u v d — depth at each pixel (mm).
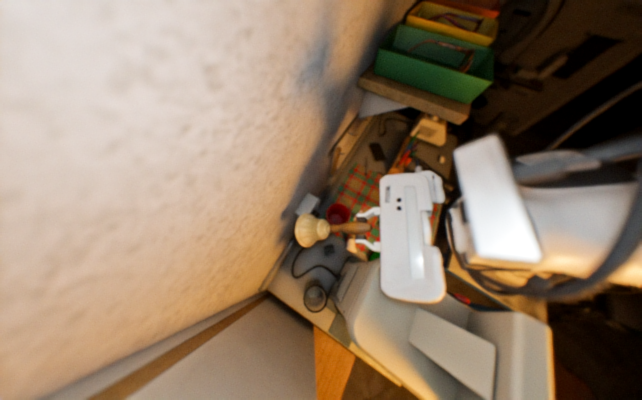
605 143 2058
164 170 106
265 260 429
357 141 838
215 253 206
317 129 302
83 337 113
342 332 371
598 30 1492
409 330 250
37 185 67
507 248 87
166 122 95
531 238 81
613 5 1379
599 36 1474
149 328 167
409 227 219
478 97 1877
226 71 110
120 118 78
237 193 186
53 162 67
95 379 131
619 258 74
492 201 97
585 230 126
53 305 90
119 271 113
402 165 796
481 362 183
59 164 69
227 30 99
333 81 262
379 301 265
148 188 103
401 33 405
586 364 1211
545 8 1359
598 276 80
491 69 315
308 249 641
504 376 162
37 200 69
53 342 99
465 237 173
